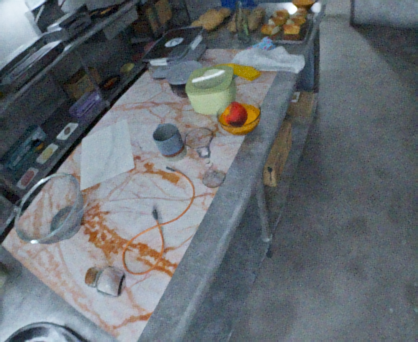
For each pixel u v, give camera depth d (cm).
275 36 119.8
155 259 67.6
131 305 61.2
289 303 129.9
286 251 147.9
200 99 91.3
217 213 71.6
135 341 55.4
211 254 64.8
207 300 118.5
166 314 58.0
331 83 226.9
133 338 55.9
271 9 148.0
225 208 72.0
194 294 59.6
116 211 80.9
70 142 230.7
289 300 130.8
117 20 239.6
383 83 210.8
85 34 217.0
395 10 249.7
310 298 128.4
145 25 330.5
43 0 235.5
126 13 246.5
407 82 204.3
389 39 250.9
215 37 139.2
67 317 62.6
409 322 105.9
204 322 112.4
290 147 160.4
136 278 65.5
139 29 340.0
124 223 77.3
